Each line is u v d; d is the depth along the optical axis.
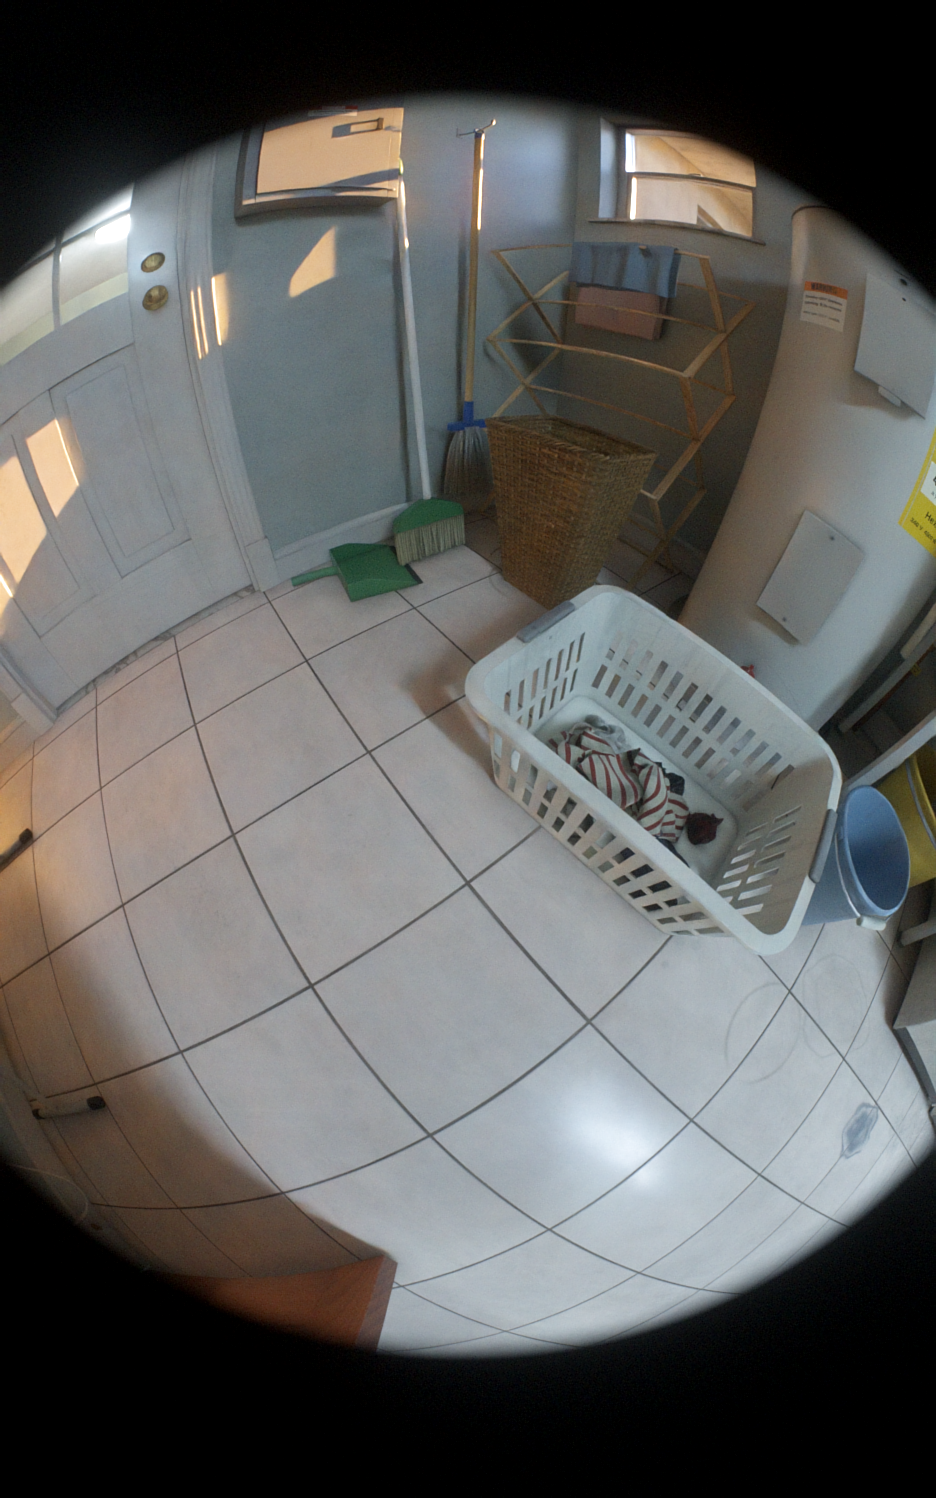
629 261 0.352
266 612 0.990
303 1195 0.254
